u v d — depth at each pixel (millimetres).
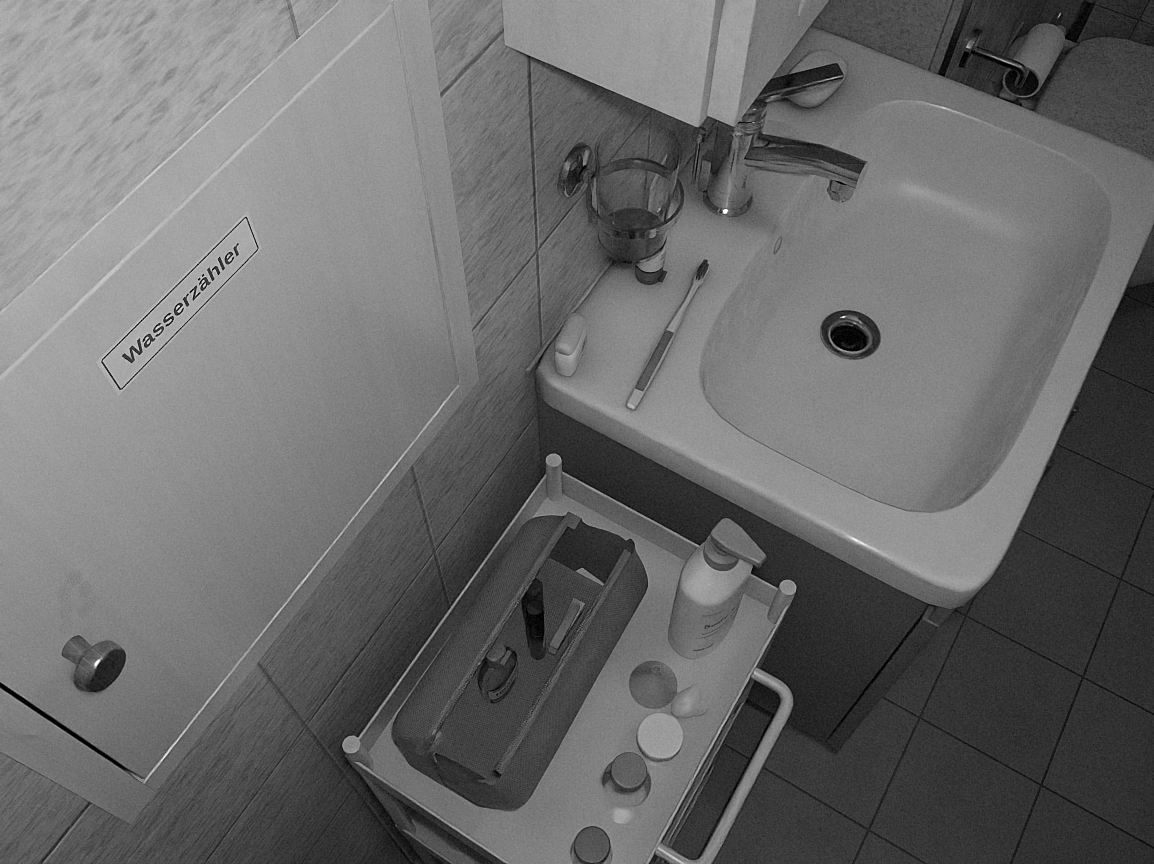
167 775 780
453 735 1007
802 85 1039
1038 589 1848
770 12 633
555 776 989
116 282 502
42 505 529
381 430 827
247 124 530
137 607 644
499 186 815
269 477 710
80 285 482
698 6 609
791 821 1658
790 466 1003
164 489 613
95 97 445
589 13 657
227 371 613
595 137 935
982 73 1771
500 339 960
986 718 1737
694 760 996
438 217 747
